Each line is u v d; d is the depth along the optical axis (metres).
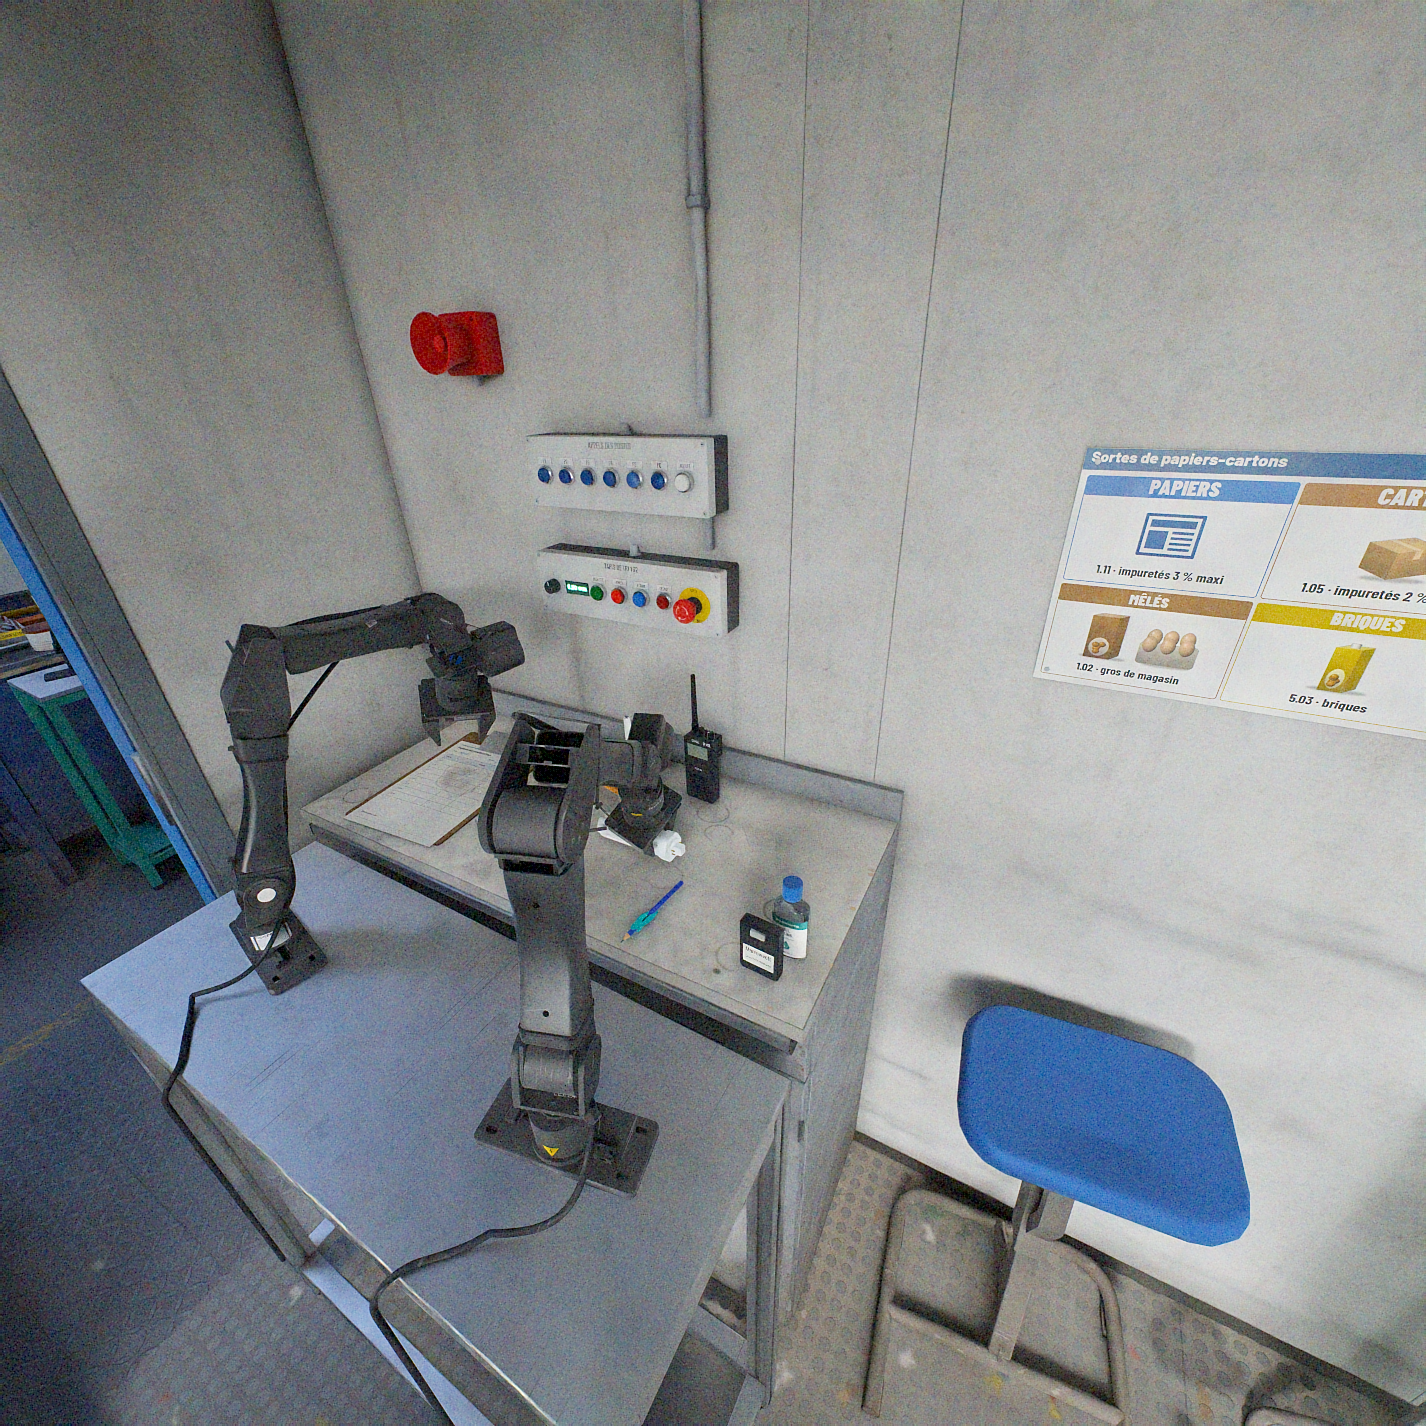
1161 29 0.590
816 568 0.982
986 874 1.077
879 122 0.715
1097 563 0.799
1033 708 0.918
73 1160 1.609
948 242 0.732
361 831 1.123
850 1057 1.192
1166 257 0.654
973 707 0.960
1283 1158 1.045
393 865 1.102
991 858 1.059
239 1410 1.207
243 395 1.077
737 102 0.769
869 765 1.093
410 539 1.401
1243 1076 1.015
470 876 1.013
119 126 0.884
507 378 1.098
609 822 0.943
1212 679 0.795
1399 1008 0.861
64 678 2.191
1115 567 0.792
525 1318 0.560
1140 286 0.672
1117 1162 0.863
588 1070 0.633
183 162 0.949
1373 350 0.615
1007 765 0.975
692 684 1.090
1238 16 0.566
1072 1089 0.946
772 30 0.724
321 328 1.161
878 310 0.794
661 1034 0.796
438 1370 1.247
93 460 0.932
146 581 1.015
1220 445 0.697
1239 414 0.679
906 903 1.186
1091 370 0.722
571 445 1.019
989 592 0.877
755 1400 1.100
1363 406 0.634
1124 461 0.742
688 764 1.153
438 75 0.926
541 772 0.633
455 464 1.242
